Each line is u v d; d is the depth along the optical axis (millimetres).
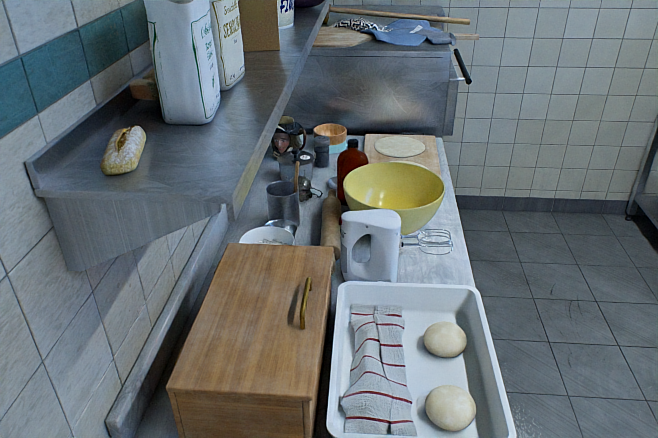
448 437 972
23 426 704
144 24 1022
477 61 2923
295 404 876
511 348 2387
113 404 954
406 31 2161
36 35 701
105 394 923
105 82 884
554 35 2819
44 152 707
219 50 978
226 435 935
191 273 1268
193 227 1347
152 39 811
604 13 2743
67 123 780
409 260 1436
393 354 1102
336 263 1428
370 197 1610
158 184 710
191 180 719
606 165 3173
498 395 971
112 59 904
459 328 1151
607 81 2919
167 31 799
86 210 729
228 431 929
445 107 2089
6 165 653
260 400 879
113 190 698
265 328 989
